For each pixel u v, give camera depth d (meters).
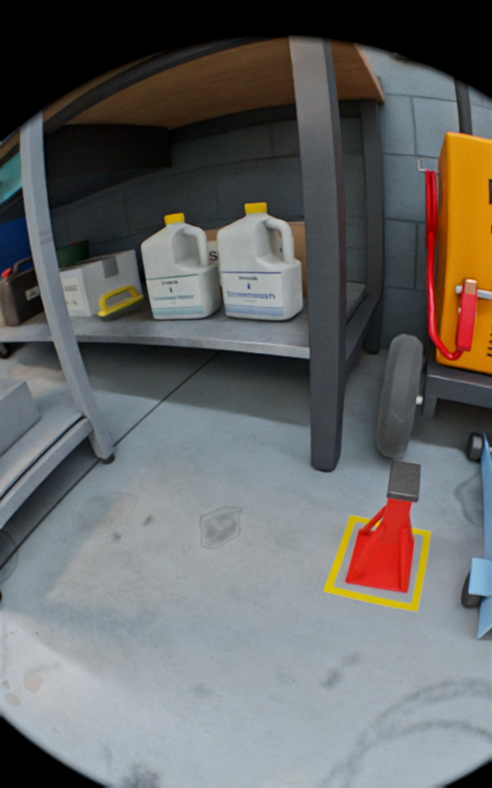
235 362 1.142
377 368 1.054
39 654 0.386
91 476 0.738
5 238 1.244
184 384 1.048
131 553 0.569
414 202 0.836
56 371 1.257
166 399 0.985
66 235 1.360
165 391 1.023
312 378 0.591
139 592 0.505
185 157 0.973
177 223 0.723
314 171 0.386
